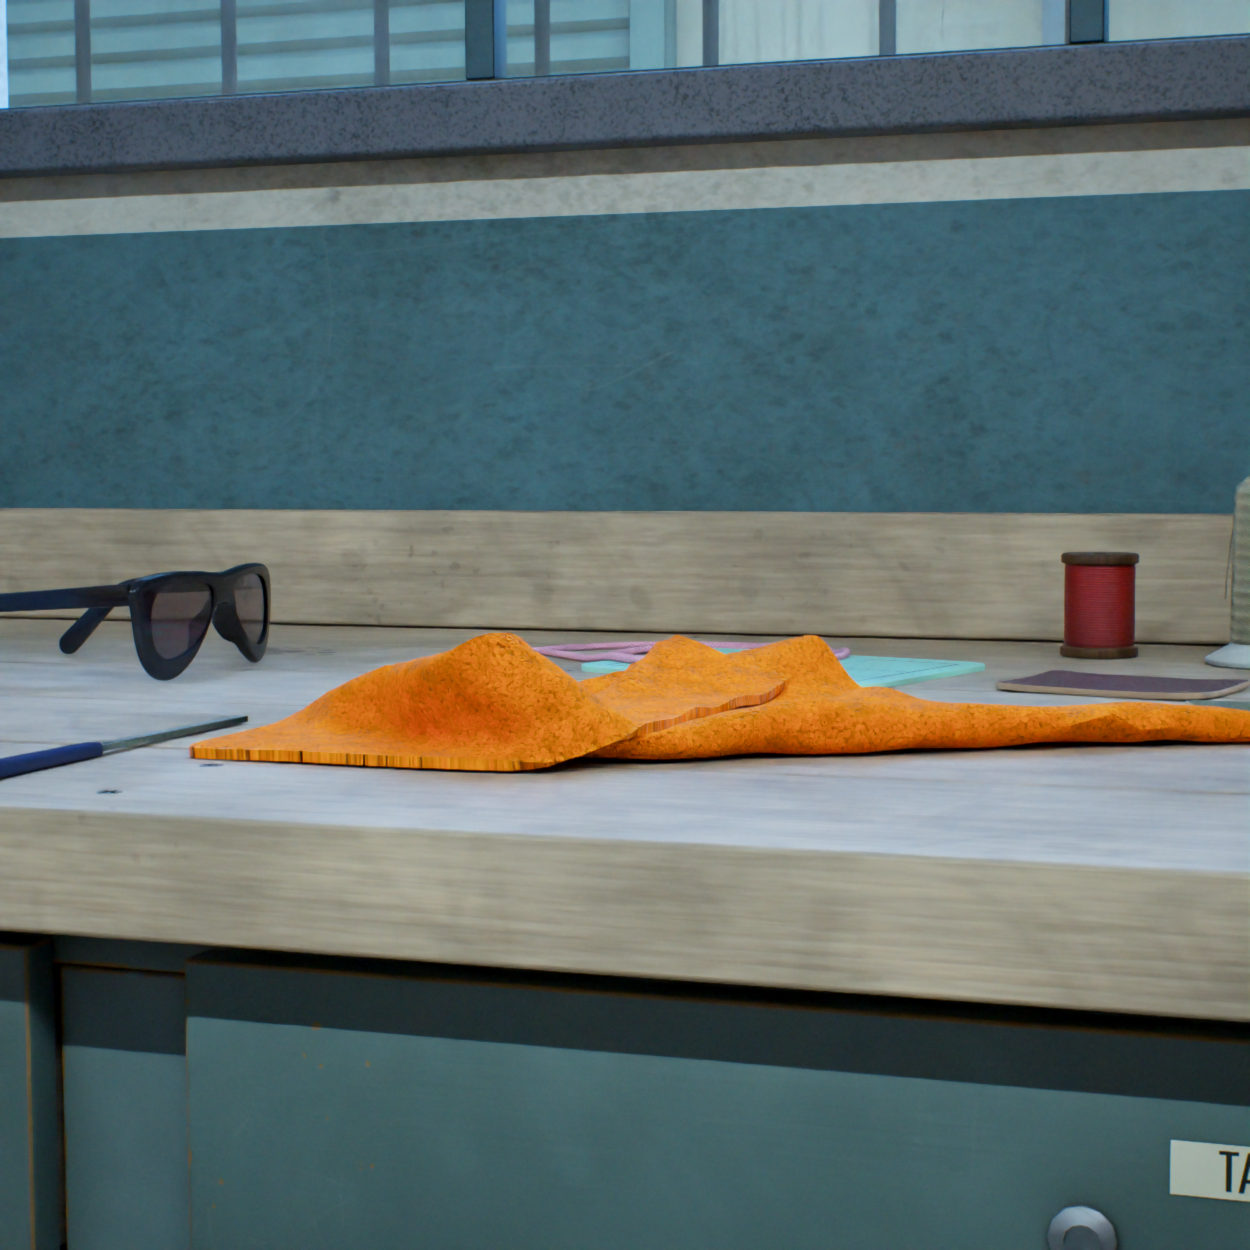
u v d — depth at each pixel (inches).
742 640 55.33
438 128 58.06
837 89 54.71
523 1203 29.72
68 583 62.76
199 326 61.96
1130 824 28.47
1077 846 26.94
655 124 56.22
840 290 56.23
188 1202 32.19
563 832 28.09
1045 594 54.21
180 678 46.95
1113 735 35.39
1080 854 26.42
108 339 62.89
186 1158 32.15
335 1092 30.48
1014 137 54.62
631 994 29.05
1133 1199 27.16
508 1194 29.78
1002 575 54.51
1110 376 54.29
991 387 55.22
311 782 32.37
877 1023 28.02
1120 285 54.07
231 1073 30.97
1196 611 53.12
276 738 35.61
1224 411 53.51
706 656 39.67
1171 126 53.44
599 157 57.98
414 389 60.07
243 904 29.28
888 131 54.84
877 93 54.41
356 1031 30.32
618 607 57.67
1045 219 54.52
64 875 30.10
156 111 60.59
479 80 63.96
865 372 56.18
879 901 26.58
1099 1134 27.24
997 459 55.29
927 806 29.96
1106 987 25.81
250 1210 31.03
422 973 30.17
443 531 59.06
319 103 59.07
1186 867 25.58
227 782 32.42
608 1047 29.18
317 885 28.92
